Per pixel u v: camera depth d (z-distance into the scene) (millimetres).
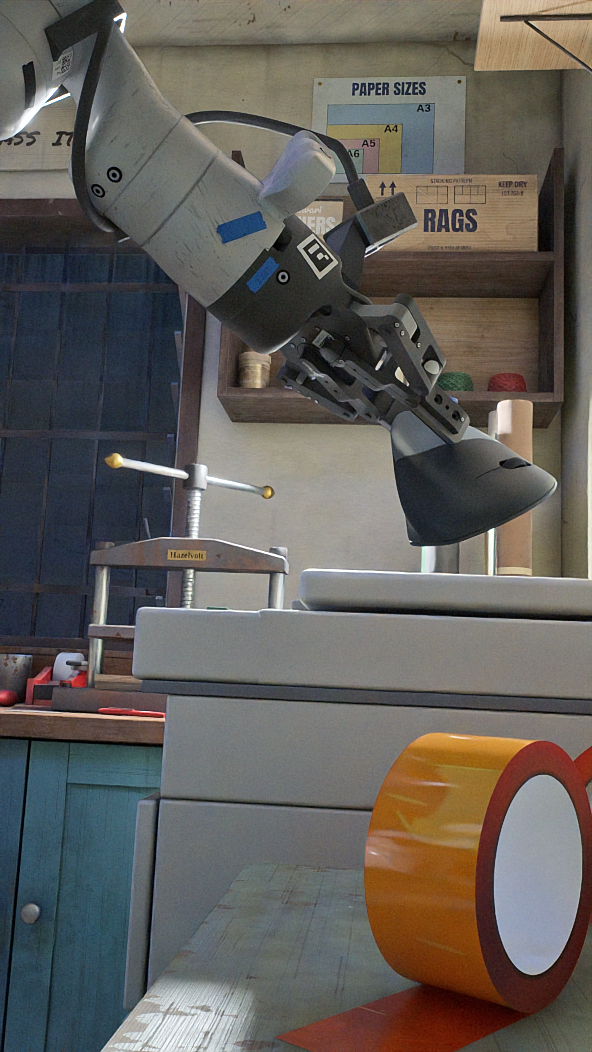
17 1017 1394
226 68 2320
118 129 494
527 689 730
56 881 1422
